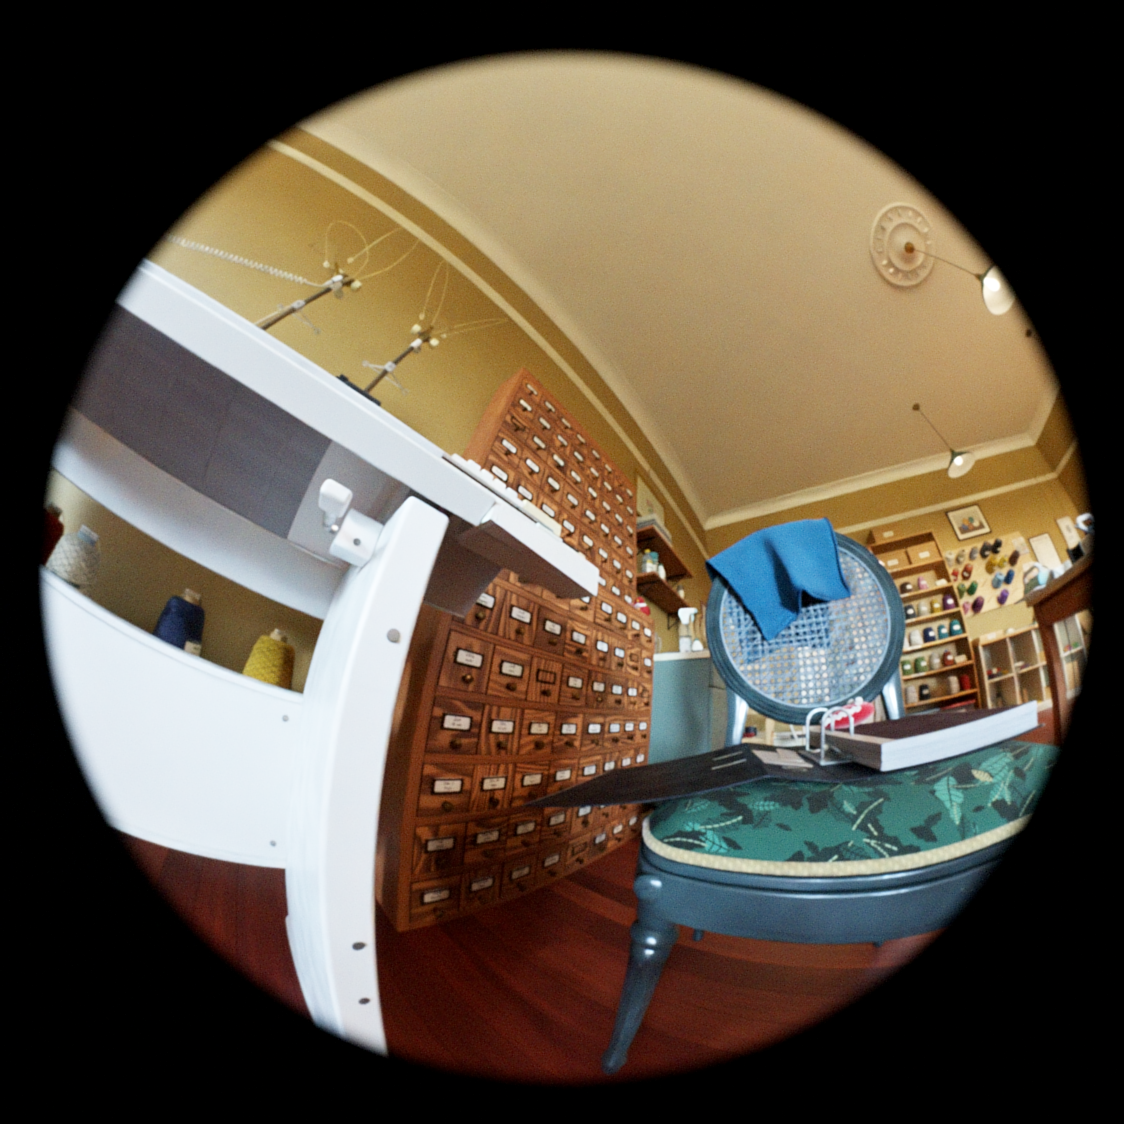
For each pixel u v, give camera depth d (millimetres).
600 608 908
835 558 524
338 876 70
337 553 175
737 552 669
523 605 674
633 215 1045
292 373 94
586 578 287
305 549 283
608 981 180
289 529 262
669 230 1099
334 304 570
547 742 630
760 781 215
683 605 1934
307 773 127
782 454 2682
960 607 1266
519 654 630
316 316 527
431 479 166
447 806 390
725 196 768
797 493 3133
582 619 838
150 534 136
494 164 725
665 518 2470
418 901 281
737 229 958
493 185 871
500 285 1354
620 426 2236
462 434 965
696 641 1810
